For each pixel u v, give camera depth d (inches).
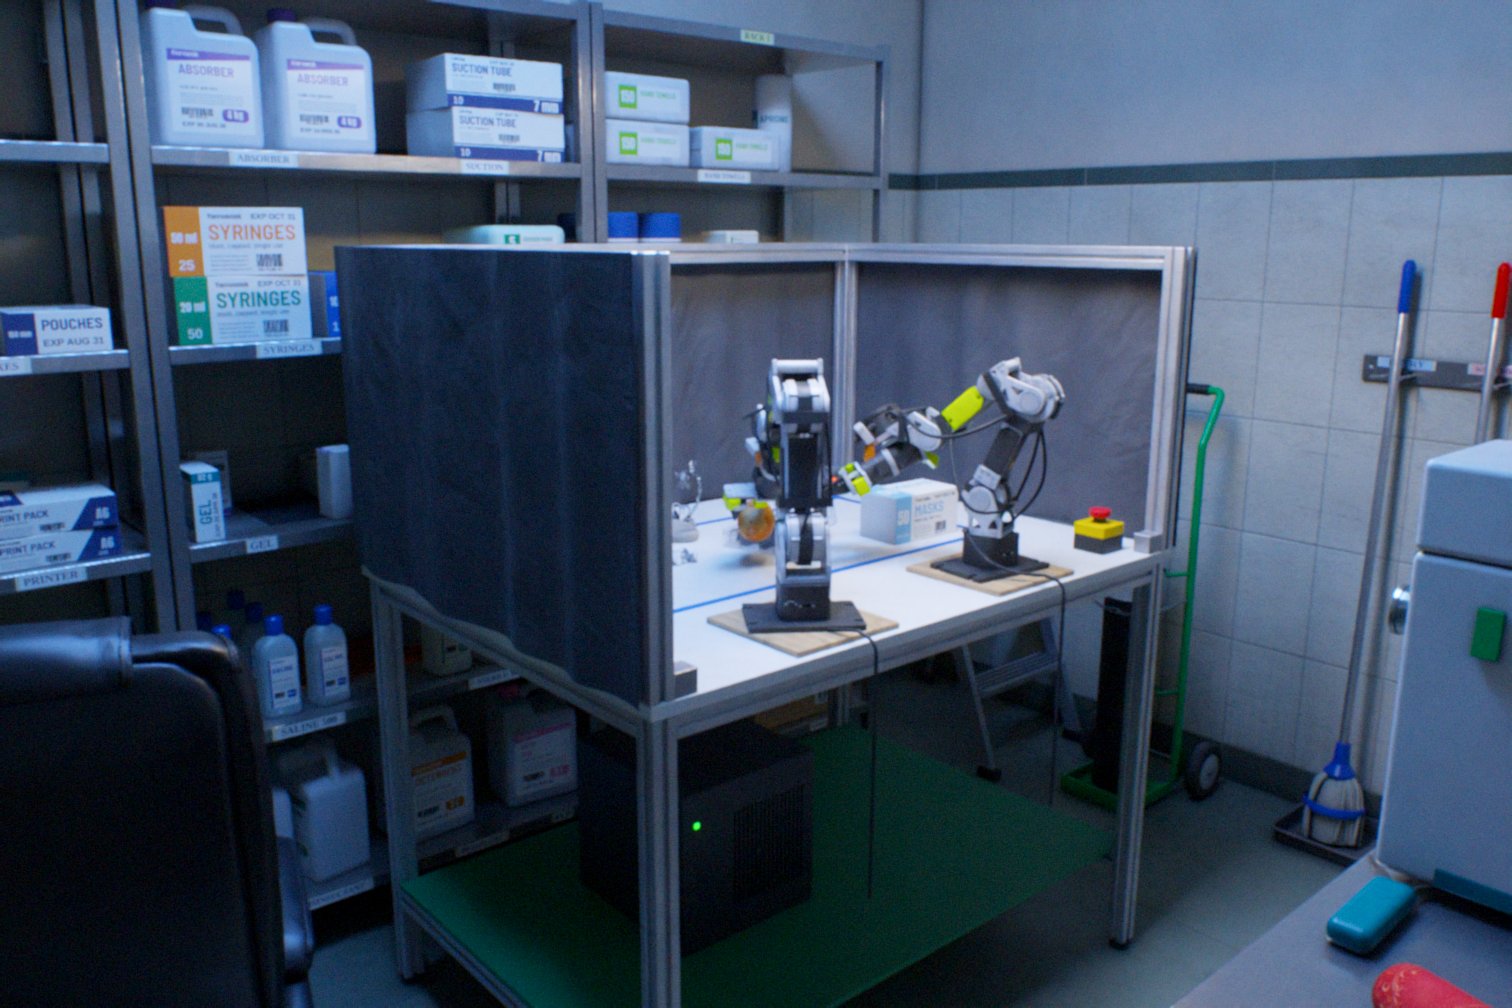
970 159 145.55
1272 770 126.55
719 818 82.55
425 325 72.81
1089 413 96.95
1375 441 113.96
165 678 42.59
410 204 109.11
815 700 132.94
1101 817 122.12
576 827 100.90
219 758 43.88
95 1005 45.27
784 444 72.35
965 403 82.81
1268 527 123.25
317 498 101.30
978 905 89.27
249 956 47.70
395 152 107.39
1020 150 139.96
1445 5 104.34
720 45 112.03
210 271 84.10
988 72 141.79
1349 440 115.80
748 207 134.81
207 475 86.39
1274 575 123.47
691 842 81.21
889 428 85.73
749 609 74.80
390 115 106.77
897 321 111.89
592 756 88.11
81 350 79.34
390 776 90.32
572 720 112.85
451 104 93.79
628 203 124.37
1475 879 41.07
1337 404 116.20
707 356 106.33
